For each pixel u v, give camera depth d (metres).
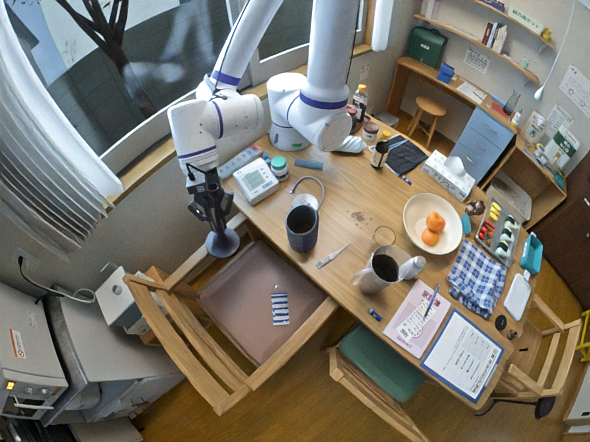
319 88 0.611
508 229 0.704
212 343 0.692
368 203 0.829
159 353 0.943
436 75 1.362
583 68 0.421
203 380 0.458
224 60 0.516
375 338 0.815
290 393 1.041
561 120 0.852
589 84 0.442
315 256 0.737
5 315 0.224
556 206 1.069
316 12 0.440
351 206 0.825
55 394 0.266
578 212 0.812
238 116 0.517
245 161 0.926
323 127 0.676
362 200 0.836
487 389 0.441
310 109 0.661
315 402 1.007
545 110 0.945
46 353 0.327
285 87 0.752
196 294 0.960
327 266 0.718
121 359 0.633
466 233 0.734
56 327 0.438
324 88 0.607
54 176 0.363
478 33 1.023
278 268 0.986
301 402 1.010
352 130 1.028
